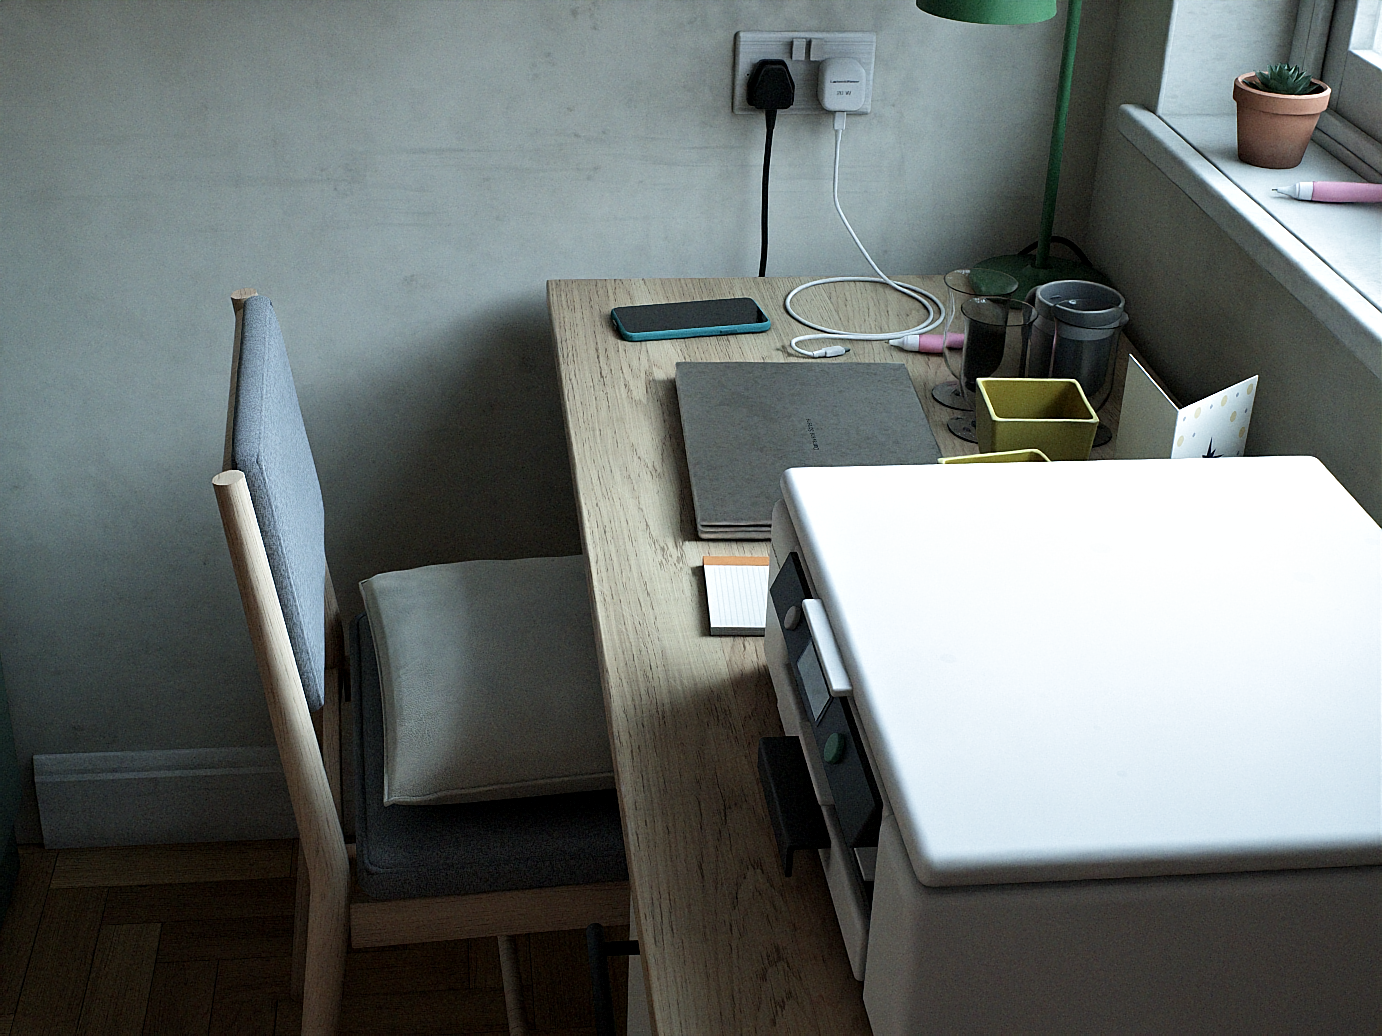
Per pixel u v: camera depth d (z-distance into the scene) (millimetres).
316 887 1577
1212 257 1773
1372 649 1115
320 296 2050
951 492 1273
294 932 2073
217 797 2322
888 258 2106
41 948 2173
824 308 1980
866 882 1066
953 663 1087
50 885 2270
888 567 1182
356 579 2217
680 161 2026
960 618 1131
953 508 1253
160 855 2325
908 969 961
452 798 1589
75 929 2203
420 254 2041
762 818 1216
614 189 2032
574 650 1682
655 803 1226
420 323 2078
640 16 1949
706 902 1142
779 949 1108
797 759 1192
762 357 1863
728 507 1542
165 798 2314
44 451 2097
